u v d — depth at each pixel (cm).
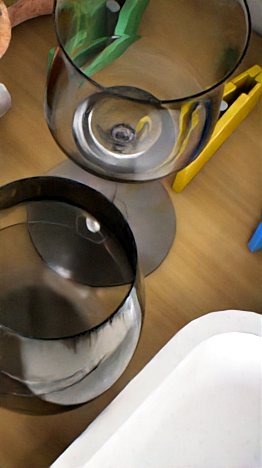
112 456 46.0
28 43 55.9
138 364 48.6
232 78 55.2
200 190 52.4
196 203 52.1
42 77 55.0
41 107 54.2
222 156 53.3
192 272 50.6
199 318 47.3
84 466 44.5
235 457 46.6
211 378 48.0
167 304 49.9
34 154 53.1
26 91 54.6
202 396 47.8
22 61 55.4
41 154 53.1
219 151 53.4
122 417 45.3
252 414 47.5
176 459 46.6
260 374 47.9
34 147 53.3
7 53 55.6
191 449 46.8
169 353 46.6
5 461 46.7
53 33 56.2
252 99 52.4
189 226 51.6
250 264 50.8
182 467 46.4
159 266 50.7
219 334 47.0
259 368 47.9
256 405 47.6
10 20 54.6
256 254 51.1
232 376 48.1
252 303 50.0
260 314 49.8
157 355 46.5
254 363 47.9
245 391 47.9
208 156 52.4
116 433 45.1
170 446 46.8
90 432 45.1
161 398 46.7
